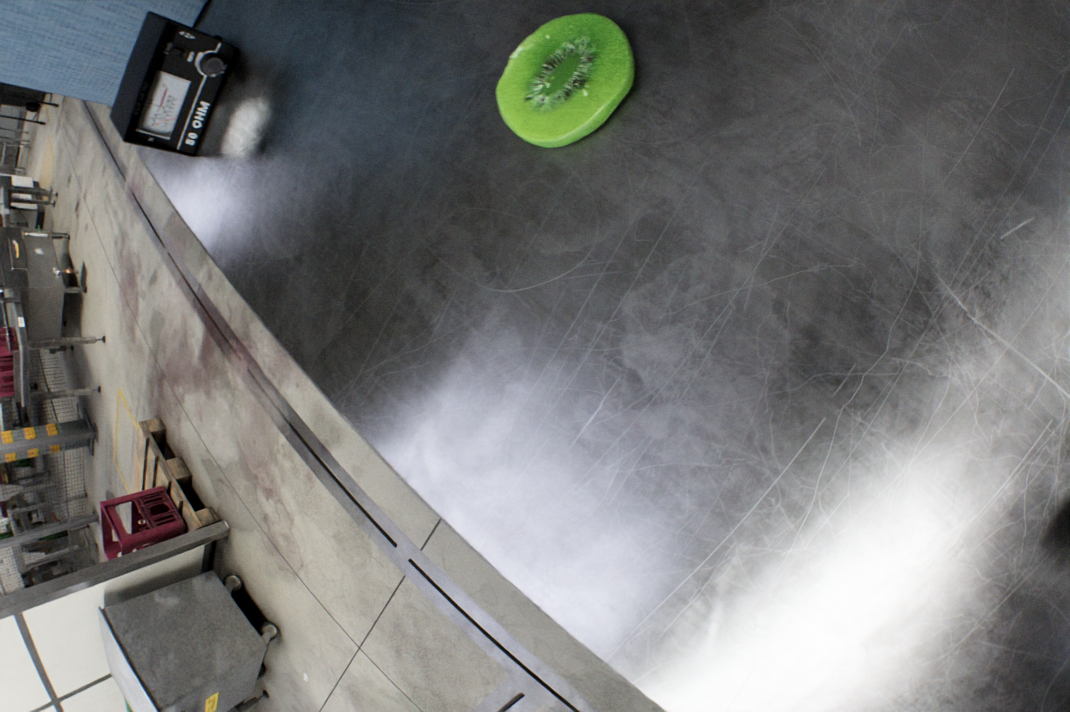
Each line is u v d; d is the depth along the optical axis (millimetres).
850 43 98
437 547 1343
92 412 2878
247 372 1674
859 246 107
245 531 1836
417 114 159
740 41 111
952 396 100
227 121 214
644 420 137
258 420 1671
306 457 1559
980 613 98
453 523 170
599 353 140
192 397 1923
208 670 1416
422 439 172
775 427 121
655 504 138
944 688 102
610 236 135
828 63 102
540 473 153
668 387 133
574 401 145
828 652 119
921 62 91
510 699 1308
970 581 99
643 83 125
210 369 1812
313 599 1669
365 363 180
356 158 173
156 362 2100
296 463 1590
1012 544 93
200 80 204
